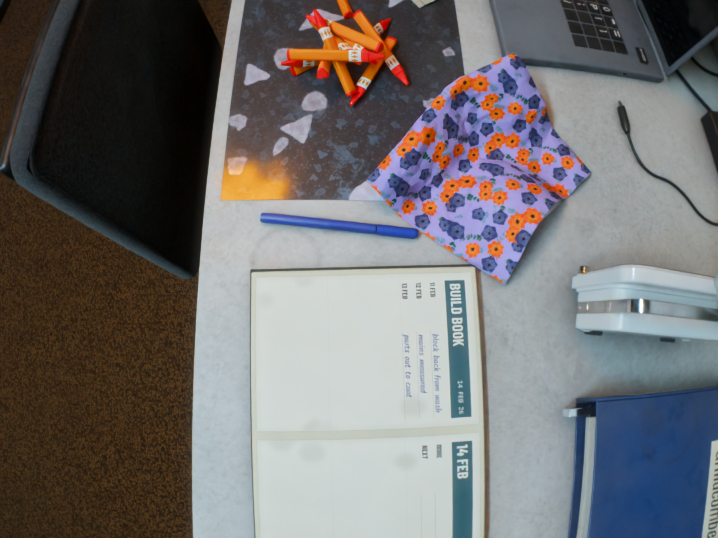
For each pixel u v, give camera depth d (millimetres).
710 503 386
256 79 535
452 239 489
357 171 510
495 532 434
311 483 433
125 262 1263
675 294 376
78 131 424
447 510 426
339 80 534
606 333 475
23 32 1451
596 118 528
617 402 413
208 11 1438
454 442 440
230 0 1447
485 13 558
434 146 474
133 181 538
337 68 501
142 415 1179
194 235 742
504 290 485
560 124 525
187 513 1127
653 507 389
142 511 1125
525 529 433
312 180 508
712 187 512
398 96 530
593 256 492
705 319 345
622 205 505
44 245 1274
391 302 468
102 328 1225
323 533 422
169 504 1131
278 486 432
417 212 500
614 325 384
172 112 641
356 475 434
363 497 430
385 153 515
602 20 542
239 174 510
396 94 530
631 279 362
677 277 357
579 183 507
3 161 382
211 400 462
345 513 427
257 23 553
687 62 554
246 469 449
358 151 515
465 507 427
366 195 505
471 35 550
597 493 395
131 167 528
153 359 1209
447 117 469
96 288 1248
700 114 535
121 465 1150
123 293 1245
